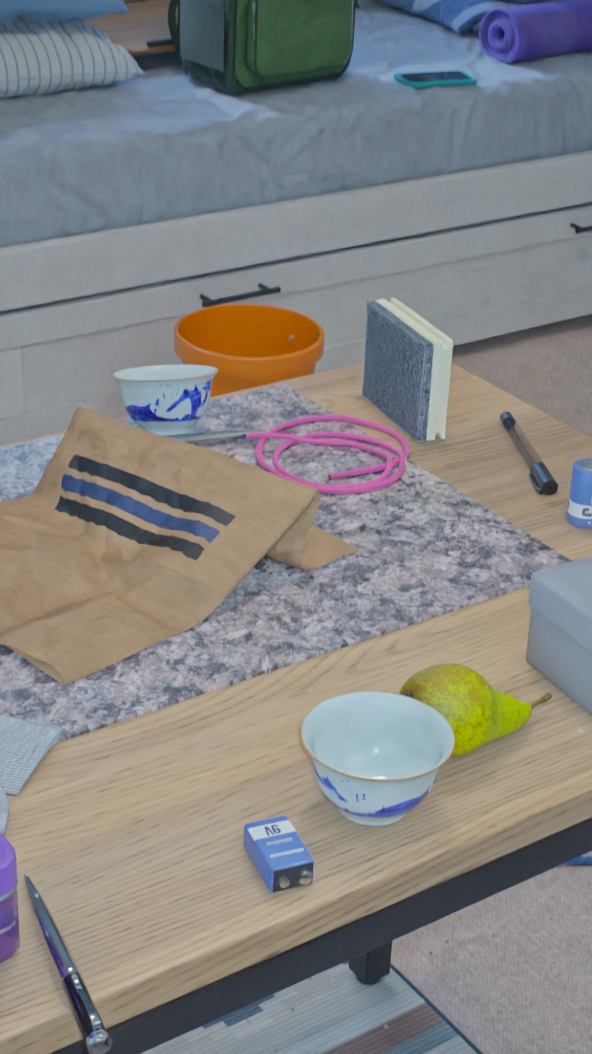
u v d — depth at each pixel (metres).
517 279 3.642
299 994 1.939
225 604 1.223
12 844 0.980
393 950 2.016
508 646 1.193
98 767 1.049
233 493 1.256
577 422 3.382
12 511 1.316
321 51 3.294
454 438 1.494
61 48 3.182
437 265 3.496
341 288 3.376
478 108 3.432
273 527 1.238
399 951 2.015
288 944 0.944
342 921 0.963
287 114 3.193
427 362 1.447
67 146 2.952
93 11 3.161
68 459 1.335
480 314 3.614
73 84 3.235
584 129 3.608
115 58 3.234
